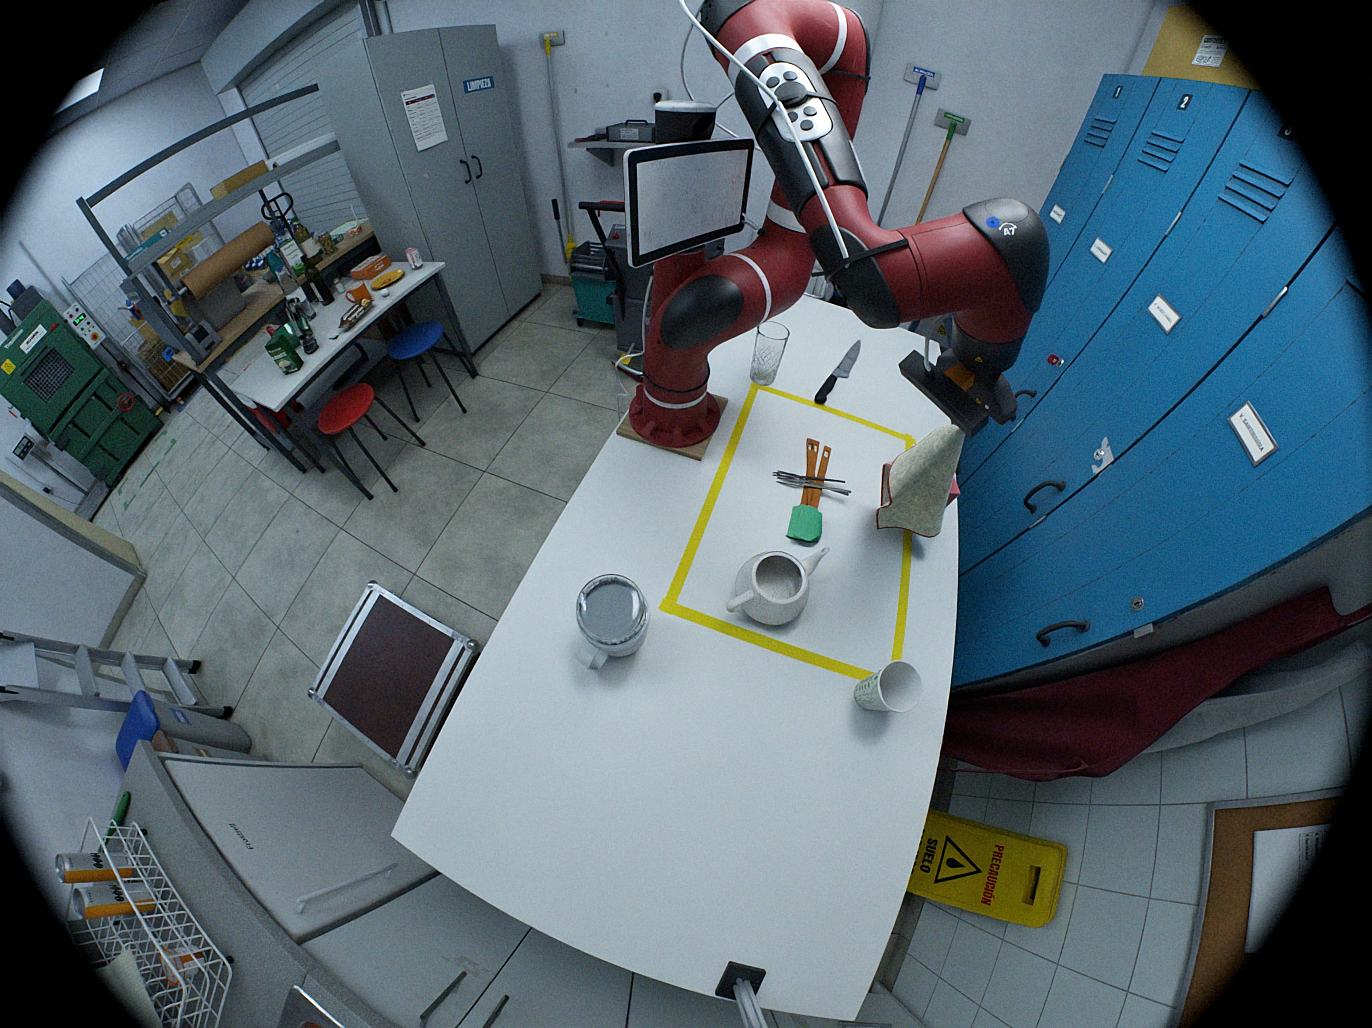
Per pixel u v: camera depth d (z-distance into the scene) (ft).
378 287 4.811
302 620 4.566
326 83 2.747
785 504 2.569
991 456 2.844
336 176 7.022
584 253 6.708
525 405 6.732
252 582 4.798
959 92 3.094
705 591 2.259
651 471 2.686
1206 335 0.812
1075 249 1.820
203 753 2.459
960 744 2.454
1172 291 0.990
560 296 8.733
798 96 0.772
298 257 4.334
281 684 4.043
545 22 3.823
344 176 7.006
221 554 5.017
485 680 1.960
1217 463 0.781
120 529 5.132
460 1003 1.201
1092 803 1.706
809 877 1.462
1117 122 1.076
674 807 1.668
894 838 1.530
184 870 0.865
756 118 0.906
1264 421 0.546
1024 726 1.808
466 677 4.071
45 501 2.590
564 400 6.788
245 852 1.264
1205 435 0.850
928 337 1.103
